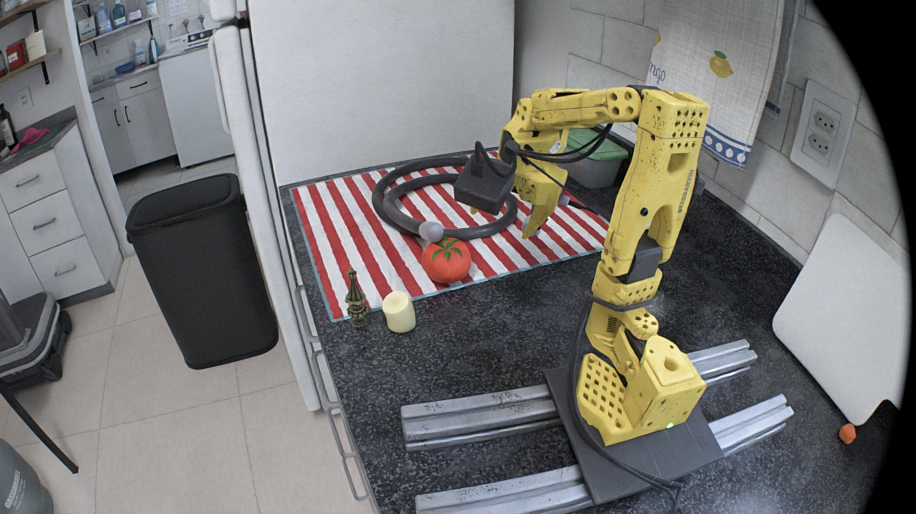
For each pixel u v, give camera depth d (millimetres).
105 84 2589
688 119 229
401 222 580
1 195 1418
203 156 3163
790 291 417
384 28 770
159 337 1785
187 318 1485
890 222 267
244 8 665
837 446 304
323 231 646
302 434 1422
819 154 345
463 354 460
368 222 657
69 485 1205
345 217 672
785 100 376
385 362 456
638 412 308
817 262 377
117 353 1714
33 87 1492
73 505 1146
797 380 384
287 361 1668
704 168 564
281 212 1007
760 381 393
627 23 596
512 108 1058
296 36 727
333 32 745
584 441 332
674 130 232
